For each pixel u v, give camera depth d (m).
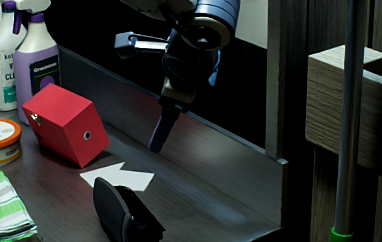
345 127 1.102
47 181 1.620
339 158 1.126
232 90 1.754
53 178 1.630
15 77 1.840
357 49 1.060
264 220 1.461
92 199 1.550
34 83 1.823
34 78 1.819
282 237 1.447
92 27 2.174
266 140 1.415
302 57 1.558
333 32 1.474
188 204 1.522
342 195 1.136
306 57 1.554
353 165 1.119
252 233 1.423
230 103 1.770
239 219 1.467
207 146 1.561
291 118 1.623
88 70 1.871
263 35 1.370
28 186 1.604
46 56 1.824
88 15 2.177
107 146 1.752
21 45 1.820
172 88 1.054
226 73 1.757
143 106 1.715
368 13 1.396
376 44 1.401
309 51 1.535
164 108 1.076
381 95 1.098
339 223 1.153
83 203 1.538
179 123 1.620
